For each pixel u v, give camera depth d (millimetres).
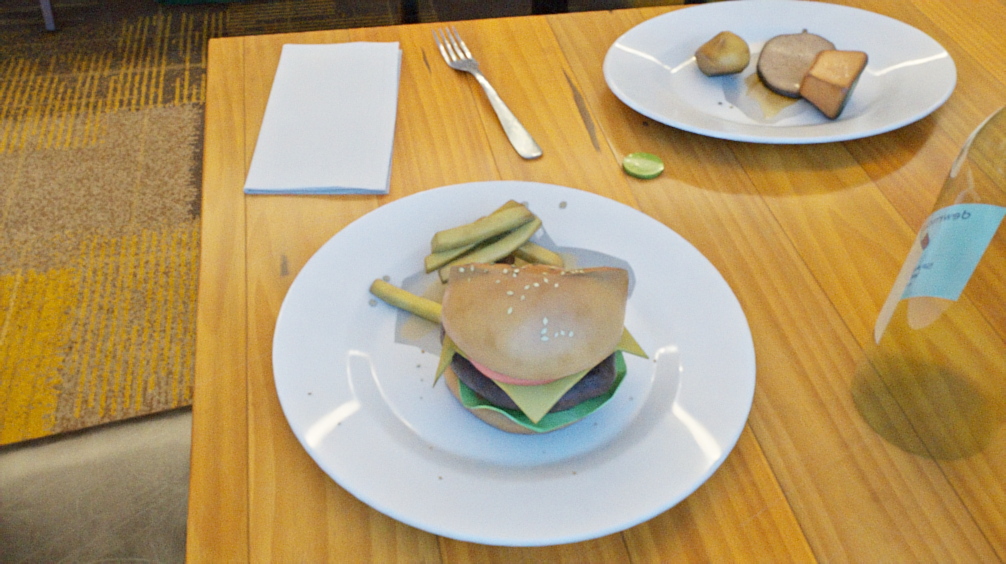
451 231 560
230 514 462
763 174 686
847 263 617
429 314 549
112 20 2293
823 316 579
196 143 1927
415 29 828
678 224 640
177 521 763
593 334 454
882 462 499
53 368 1470
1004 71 810
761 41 818
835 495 482
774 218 649
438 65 784
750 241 630
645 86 736
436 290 573
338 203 644
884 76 777
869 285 601
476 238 562
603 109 743
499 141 706
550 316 448
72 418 1400
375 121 711
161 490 784
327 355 516
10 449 814
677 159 697
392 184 662
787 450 502
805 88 727
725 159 699
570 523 437
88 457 807
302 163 669
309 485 476
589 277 467
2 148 1891
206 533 454
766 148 711
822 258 619
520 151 693
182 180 1835
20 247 1675
